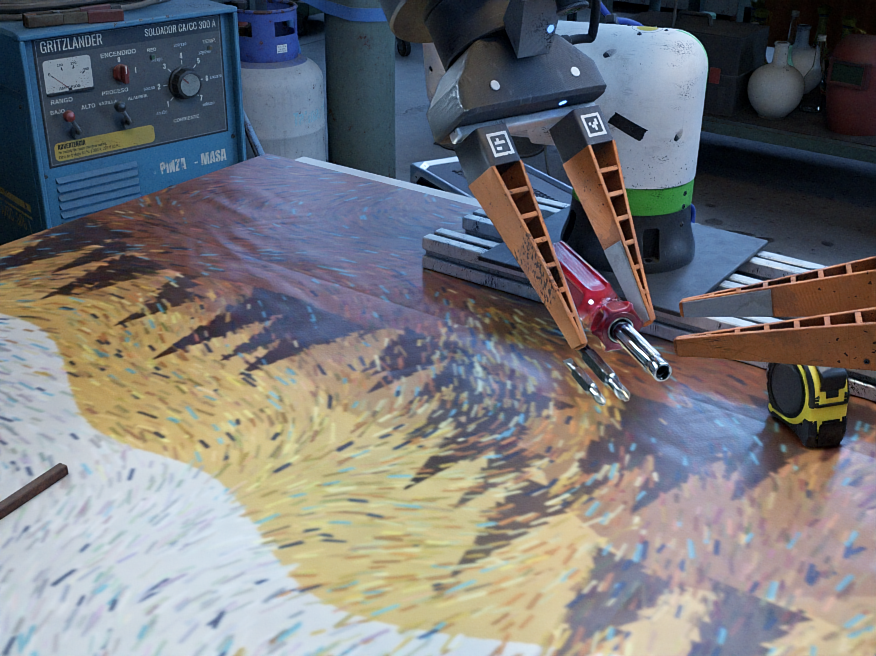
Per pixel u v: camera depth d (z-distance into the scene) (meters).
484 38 0.589
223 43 2.541
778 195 3.834
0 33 2.264
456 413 1.036
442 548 0.853
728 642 0.763
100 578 0.815
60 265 1.338
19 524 0.873
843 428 0.986
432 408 1.044
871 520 0.892
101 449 0.972
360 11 3.424
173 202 1.541
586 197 0.619
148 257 1.363
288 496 0.913
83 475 0.936
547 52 0.595
